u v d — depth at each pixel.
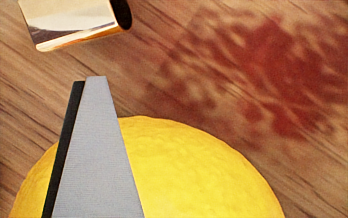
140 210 0.079
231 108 0.185
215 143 0.168
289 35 0.167
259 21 0.168
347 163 0.181
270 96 0.179
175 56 0.182
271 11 0.166
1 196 0.239
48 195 0.086
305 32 0.166
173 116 0.193
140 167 0.155
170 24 0.178
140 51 0.185
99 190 0.083
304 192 0.192
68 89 0.201
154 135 0.164
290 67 0.172
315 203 0.192
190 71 0.183
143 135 0.164
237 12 0.169
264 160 0.191
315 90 0.172
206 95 0.186
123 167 0.087
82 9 0.174
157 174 0.155
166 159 0.158
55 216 0.079
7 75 0.207
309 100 0.175
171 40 0.179
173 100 0.190
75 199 0.082
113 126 0.095
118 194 0.082
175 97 0.190
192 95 0.187
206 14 0.172
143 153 0.159
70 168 0.087
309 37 0.166
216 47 0.177
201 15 0.173
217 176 0.158
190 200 0.152
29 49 0.199
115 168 0.087
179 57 0.182
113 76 0.193
